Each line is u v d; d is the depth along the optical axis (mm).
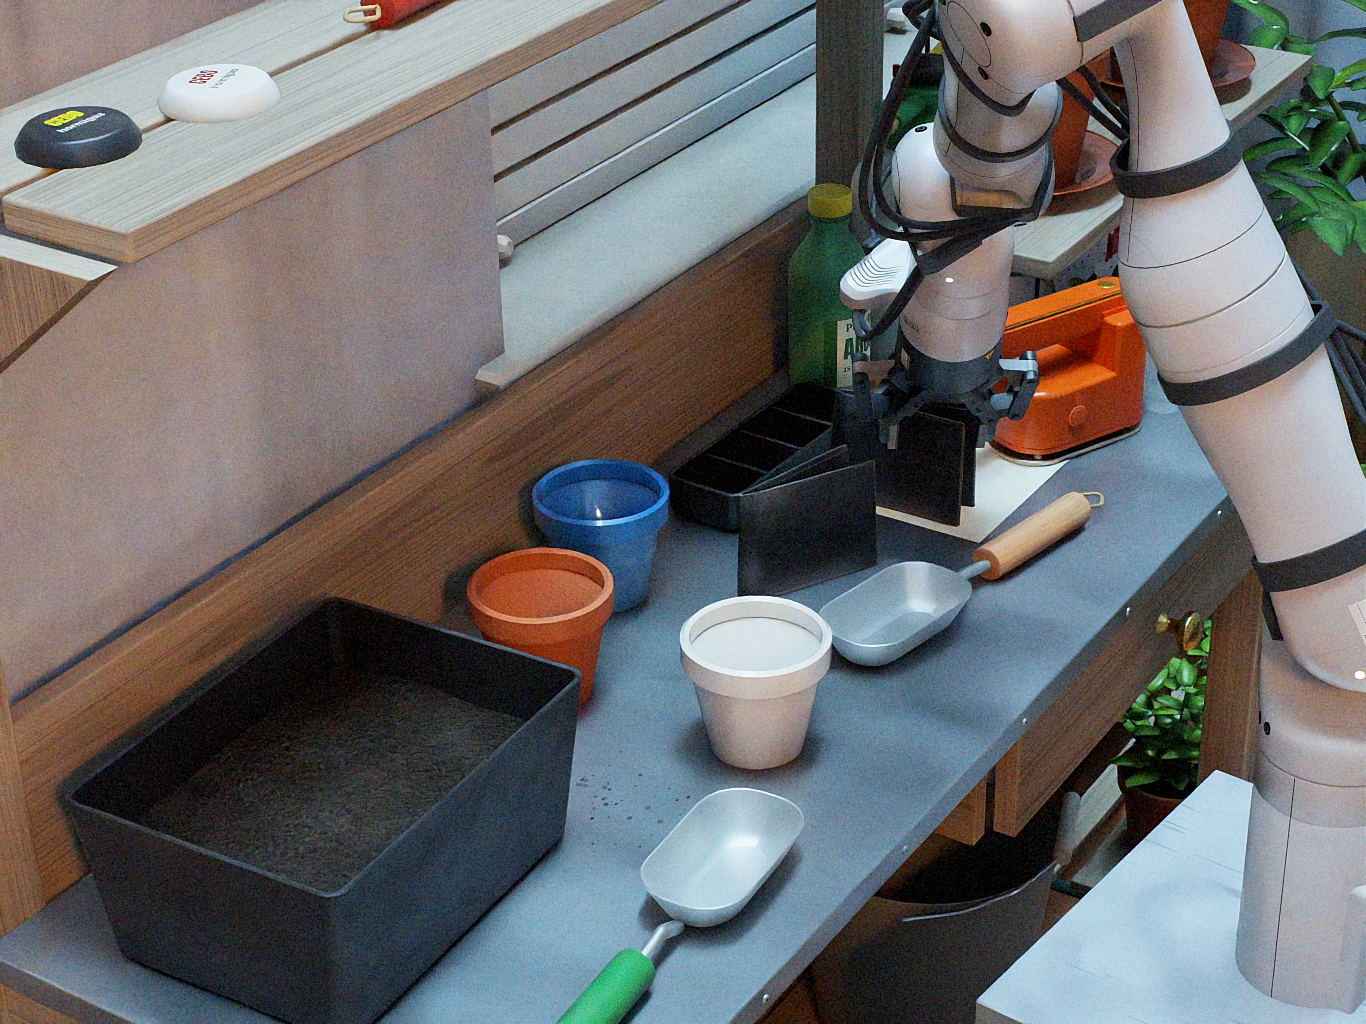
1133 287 1404
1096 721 1909
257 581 1696
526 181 2213
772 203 2296
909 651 1806
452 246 1940
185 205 1302
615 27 2272
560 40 1546
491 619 1699
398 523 1816
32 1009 1552
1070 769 1887
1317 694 1552
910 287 1688
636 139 2347
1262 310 1387
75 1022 1530
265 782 1551
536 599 1778
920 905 2179
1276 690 1562
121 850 1460
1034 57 1314
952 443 1930
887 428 1923
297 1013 1456
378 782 1550
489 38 1517
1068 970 1657
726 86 2458
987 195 1627
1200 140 1359
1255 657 2230
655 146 2372
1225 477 1447
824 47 2207
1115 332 2028
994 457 2057
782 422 2073
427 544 1853
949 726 1722
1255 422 1414
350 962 1416
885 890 2448
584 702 1758
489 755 1576
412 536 1834
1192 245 1372
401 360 1922
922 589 1855
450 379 1982
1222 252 1372
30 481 1621
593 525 1802
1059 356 2071
